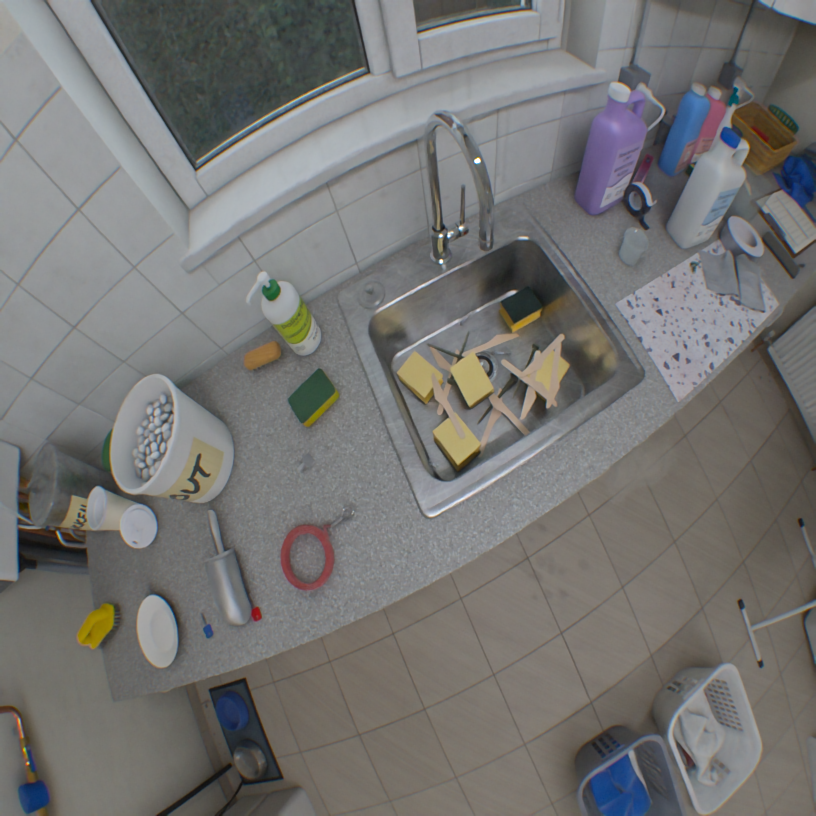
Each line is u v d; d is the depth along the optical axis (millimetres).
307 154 575
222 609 564
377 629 1339
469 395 779
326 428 678
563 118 675
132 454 565
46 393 544
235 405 733
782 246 642
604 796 797
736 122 700
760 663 907
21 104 197
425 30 523
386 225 745
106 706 805
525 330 867
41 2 159
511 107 609
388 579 568
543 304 838
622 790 833
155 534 655
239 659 549
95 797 527
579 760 953
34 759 416
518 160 741
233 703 1226
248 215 546
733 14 447
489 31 533
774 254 635
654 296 656
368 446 653
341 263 774
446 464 789
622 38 513
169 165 498
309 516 625
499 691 1178
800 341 1047
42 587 781
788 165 704
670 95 689
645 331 634
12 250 314
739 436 1305
